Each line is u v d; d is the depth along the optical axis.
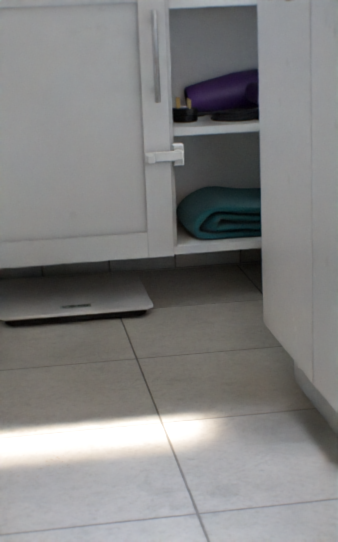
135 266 2.564
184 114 2.253
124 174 2.183
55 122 2.138
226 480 1.486
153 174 2.184
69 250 2.195
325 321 1.444
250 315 2.207
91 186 2.179
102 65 2.125
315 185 1.442
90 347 2.049
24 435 1.659
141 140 2.172
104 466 1.543
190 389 1.821
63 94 2.127
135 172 2.186
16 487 1.488
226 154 2.506
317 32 1.380
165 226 2.214
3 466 1.555
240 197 2.385
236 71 2.463
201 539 1.332
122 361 1.967
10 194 2.158
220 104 2.384
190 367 1.924
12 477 1.519
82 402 1.782
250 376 1.870
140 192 2.197
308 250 1.500
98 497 1.450
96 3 2.088
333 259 1.387
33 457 1.581
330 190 1.377
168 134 2.170
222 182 2.520
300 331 1.575
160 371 1.910
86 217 2.192
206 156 2.500
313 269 1.482
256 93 2.332
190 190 2.513
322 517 1.375
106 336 2.110
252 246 2.272
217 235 2.287
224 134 2.494
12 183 2.153
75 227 2.194
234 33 2.442
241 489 1.458
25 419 1.720
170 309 2.268
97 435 1.649
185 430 1.656
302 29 1.446
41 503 1.440
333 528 1.347
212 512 1.398
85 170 2.169
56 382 1.875
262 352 1.987
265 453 1.566
